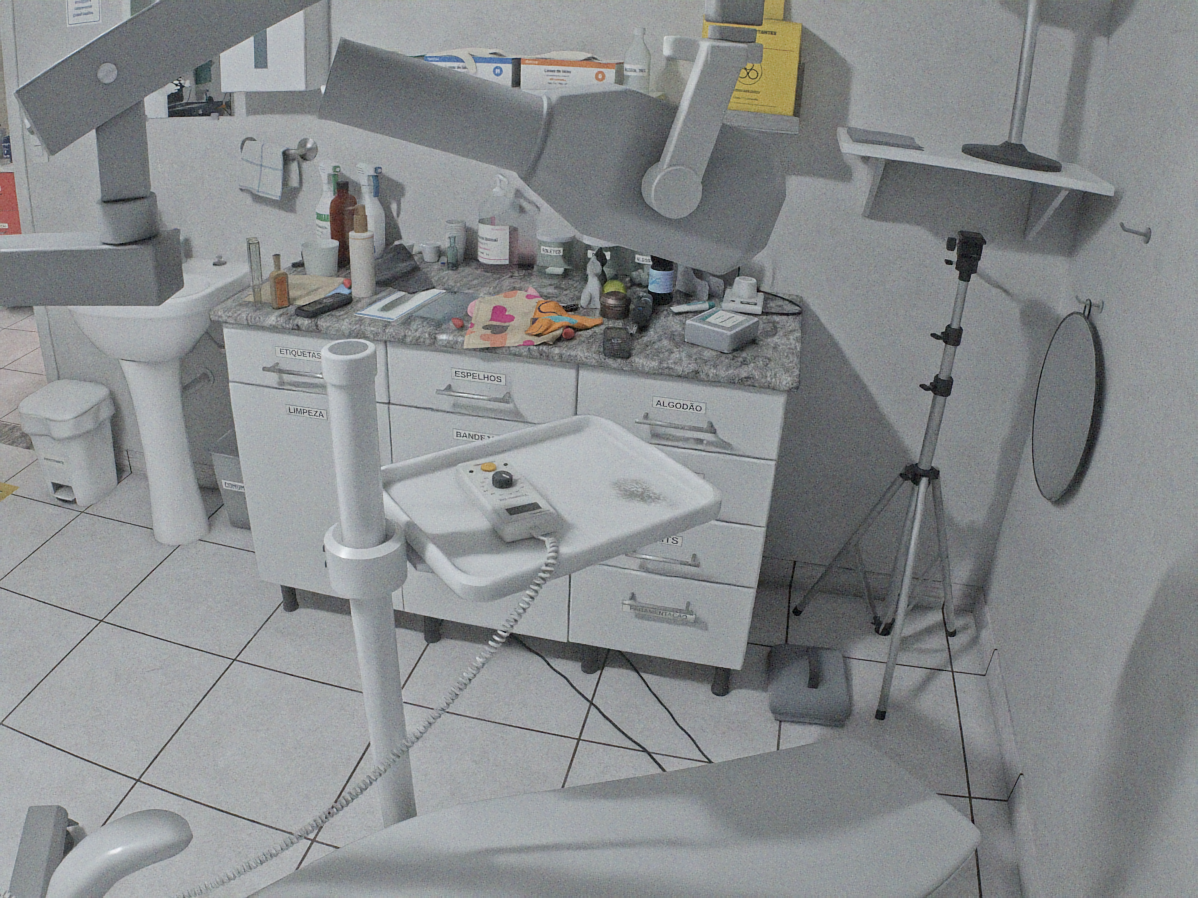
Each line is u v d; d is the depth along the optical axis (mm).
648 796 1308
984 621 2337
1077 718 1567
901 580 2173
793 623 2420
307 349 1915
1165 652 1253
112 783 1733
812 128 2015
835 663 2188
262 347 1938
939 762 1957
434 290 2065
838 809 1423
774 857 1245
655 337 1855
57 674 2011
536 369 1823
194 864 1582
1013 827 1758
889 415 2287
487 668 2201
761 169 728
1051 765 1648
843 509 2433
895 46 1890
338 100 639
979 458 2283
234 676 2093
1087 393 1725
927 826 1440
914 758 1970
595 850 1144
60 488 2804
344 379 897
